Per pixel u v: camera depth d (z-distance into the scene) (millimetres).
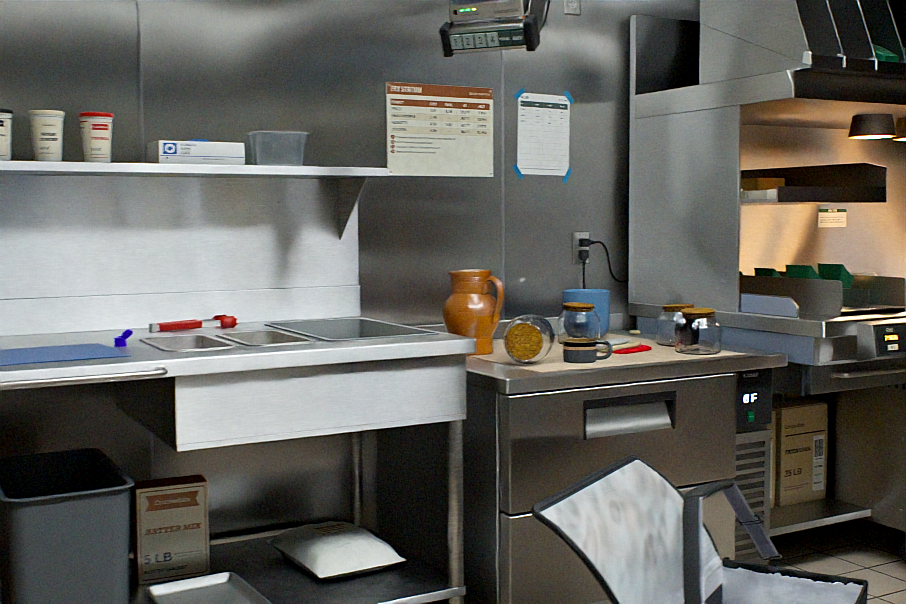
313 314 3281
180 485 2844
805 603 2548
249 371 2465
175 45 3072
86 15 2949
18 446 2937
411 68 3442
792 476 3707
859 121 3703
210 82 3128
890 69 3292
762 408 3191
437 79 3490
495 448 2751
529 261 3711
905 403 3519
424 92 3465
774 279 3467
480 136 3578
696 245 3541
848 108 3480
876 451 3629
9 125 2706
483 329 3120
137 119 3034
